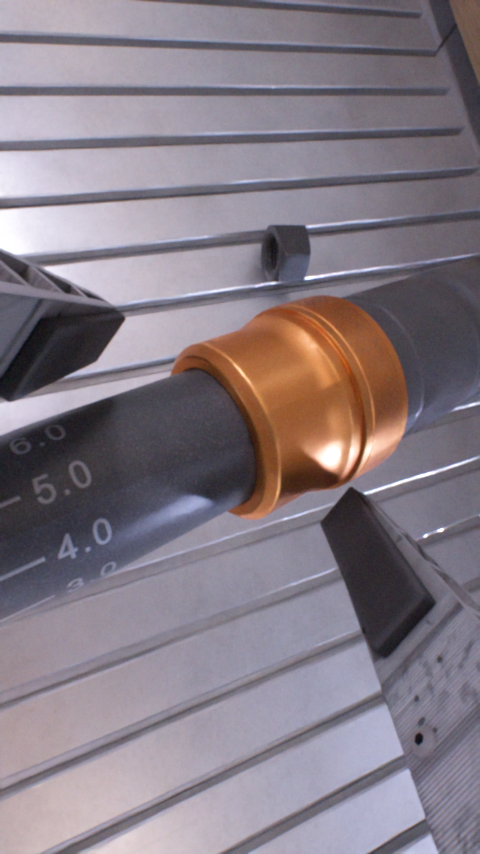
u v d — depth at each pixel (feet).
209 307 1.251
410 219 1.524
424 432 1.366
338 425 0.214
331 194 1.435
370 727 1.158
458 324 0.265
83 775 0.973
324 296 0.248
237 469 0.199
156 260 1.234
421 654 0.167
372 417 0.220
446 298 0.271
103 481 0.169
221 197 1.325
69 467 0.166
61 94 1.280
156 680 1.045
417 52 1.681
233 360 0.202
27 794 0.940
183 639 1.083
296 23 1.526
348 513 0.257
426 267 1.536
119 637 1.040
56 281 0.198
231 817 1.035
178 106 1.342
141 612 1.063
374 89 1.580
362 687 1.172
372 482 1.288
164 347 1.195
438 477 1.397
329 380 0.212
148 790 1.000
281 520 1.197
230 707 1.077
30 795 0.941
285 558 1.179
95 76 1.287
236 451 0.197
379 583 0.199
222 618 1.148
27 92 1.247
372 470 1.295
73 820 0.953
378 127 1.540
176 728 1.038
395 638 0.177
